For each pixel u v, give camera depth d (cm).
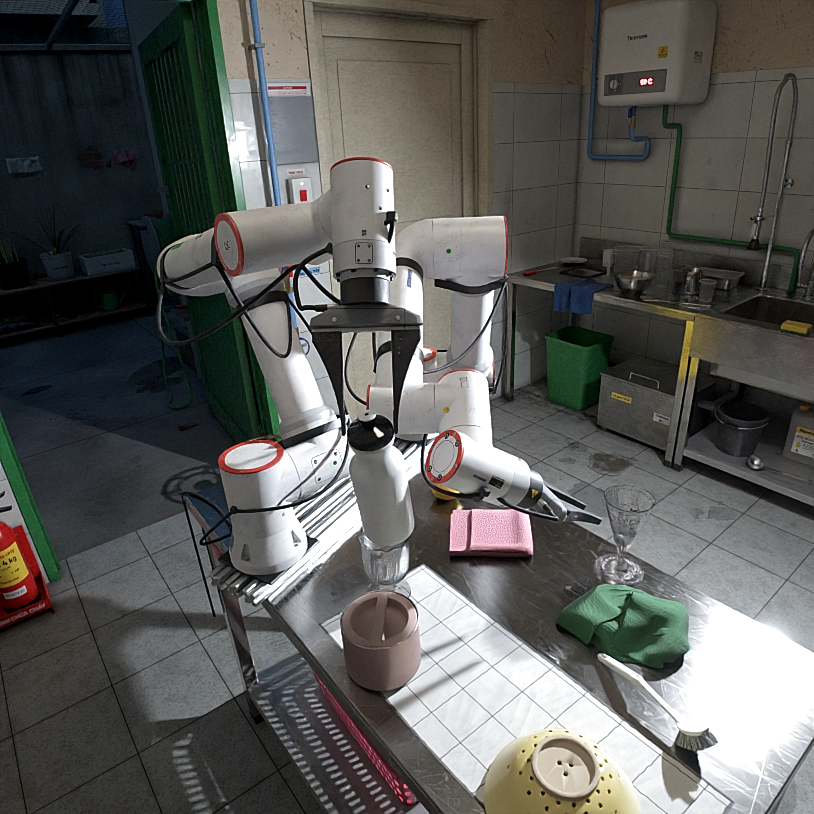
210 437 338.3
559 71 316.7
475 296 117.1
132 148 569.5
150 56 266.1
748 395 309.6
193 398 391.7
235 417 314.8
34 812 145.2
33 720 170.8
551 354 347.2
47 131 520.3
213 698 177.1
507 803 66.8
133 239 593.5
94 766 157.1
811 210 259.7
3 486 207.1
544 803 64.0
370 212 68.7
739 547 228.2
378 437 69.3
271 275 110.6
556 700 83.2
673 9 247.2
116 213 579.2
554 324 383.2
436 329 332.5
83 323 580.9
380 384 89.5
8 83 490.3
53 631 204.3
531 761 68.3
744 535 234.6
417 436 149.2
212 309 293.9
